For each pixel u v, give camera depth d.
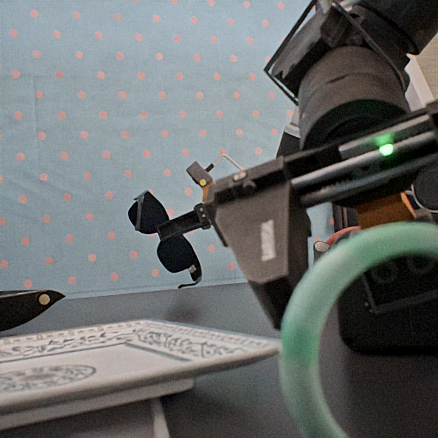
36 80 1.043
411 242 0.157
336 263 0.155
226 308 0.674
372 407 0.242
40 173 1.033
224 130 1.138
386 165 0.273
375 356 0.344
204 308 0.693
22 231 1.017
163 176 1.096
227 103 1.144
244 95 1.156
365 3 0.360
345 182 0.268
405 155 0.269
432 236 0.158
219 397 0.278
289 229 0.228
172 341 0.356
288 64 0.359
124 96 1.087
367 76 0.291
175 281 1.088
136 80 1.095
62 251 1.034
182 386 0.282
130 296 0.979
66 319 0.687
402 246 0.157
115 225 1.064
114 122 1.077
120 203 1.069
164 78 1.111
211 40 1.144
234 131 1.144
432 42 2.666
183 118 1.116
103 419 0.245
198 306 0.722
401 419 0.224
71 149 1.052
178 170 1.105
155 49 1.110
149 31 1.110
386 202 0.281
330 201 0.278
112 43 1.088
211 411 0.255
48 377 0.299
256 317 0.570
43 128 1.040
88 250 1.047
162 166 1.097
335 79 0.298
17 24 1.041
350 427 0.219
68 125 1.053
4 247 1.007
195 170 0.950
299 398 0.152
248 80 1.160
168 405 0.270
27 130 1.032
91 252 1.048
